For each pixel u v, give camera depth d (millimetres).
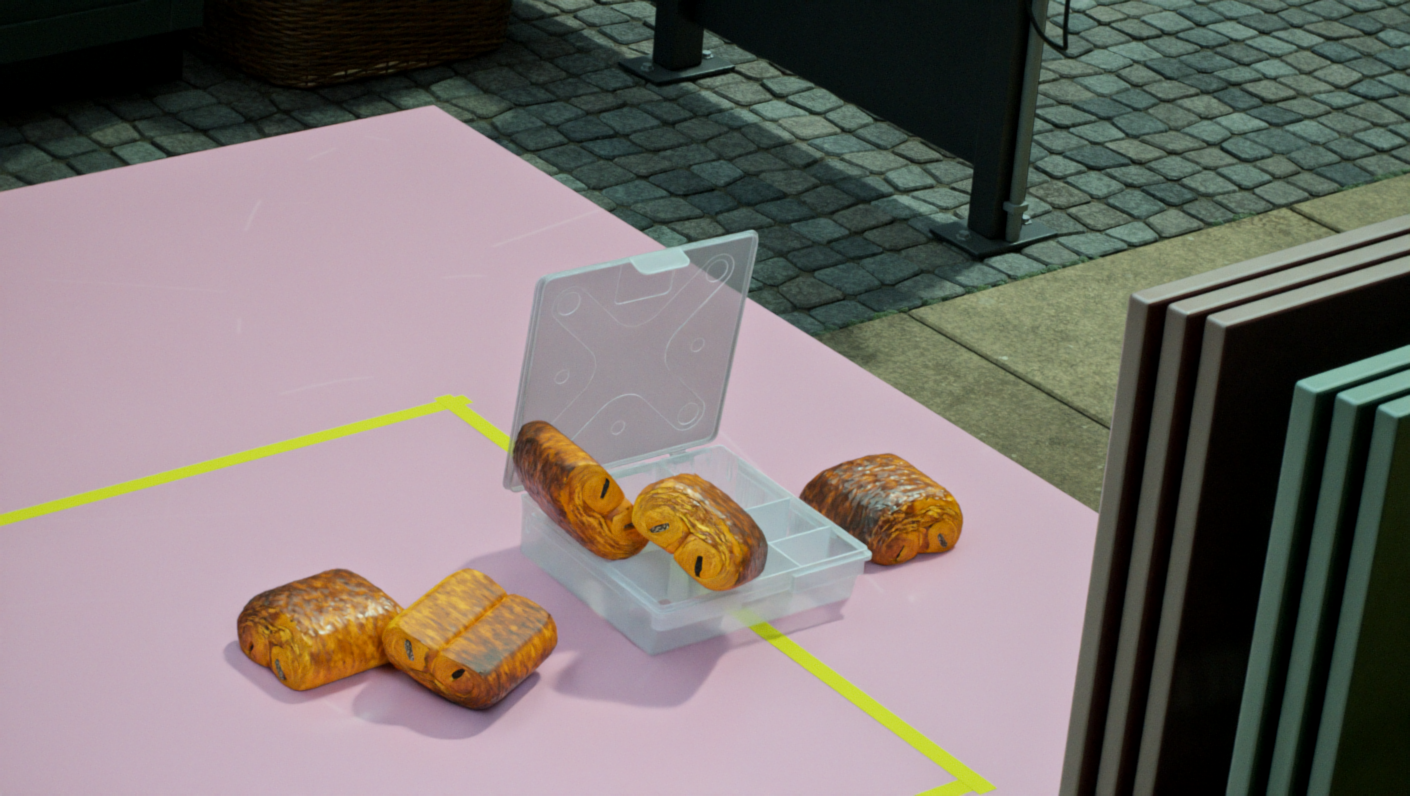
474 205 2685
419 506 2236
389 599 2050
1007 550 2238
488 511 2236
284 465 2274
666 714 2026
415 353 2440
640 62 5165
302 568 2152
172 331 2445
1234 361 653
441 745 1978
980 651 2118
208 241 2589
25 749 1941
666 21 5120
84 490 2223
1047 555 2235
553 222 2666
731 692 2054
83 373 2375
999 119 4578
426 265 2577
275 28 4942
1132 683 688
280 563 2155
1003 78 4553
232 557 2158
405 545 2188
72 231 2589
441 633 2008
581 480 2066
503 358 2443
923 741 2018
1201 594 677
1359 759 655
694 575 2037
